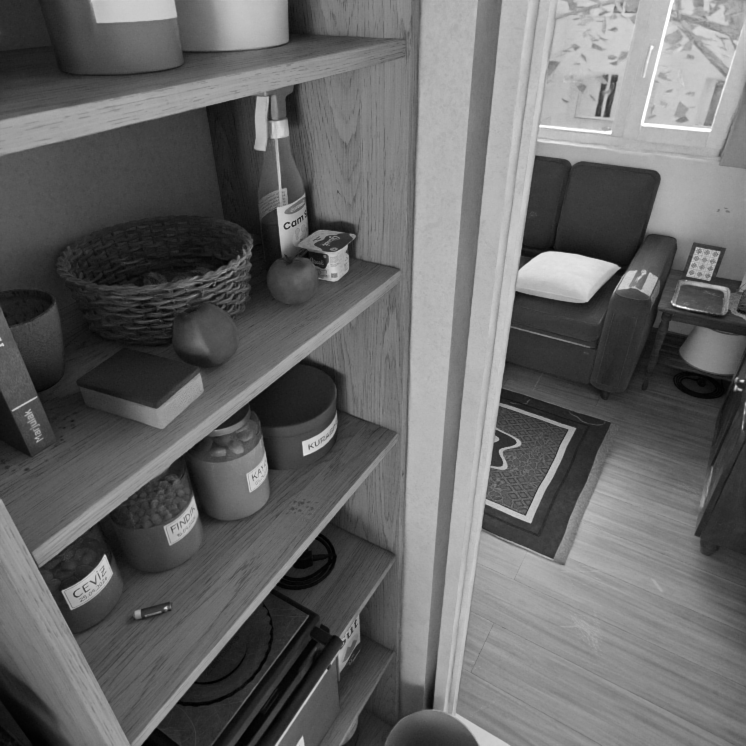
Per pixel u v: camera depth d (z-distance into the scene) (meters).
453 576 1.175
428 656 1.402
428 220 0.804
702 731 1.644
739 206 2.927
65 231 0.734
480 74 0.700
